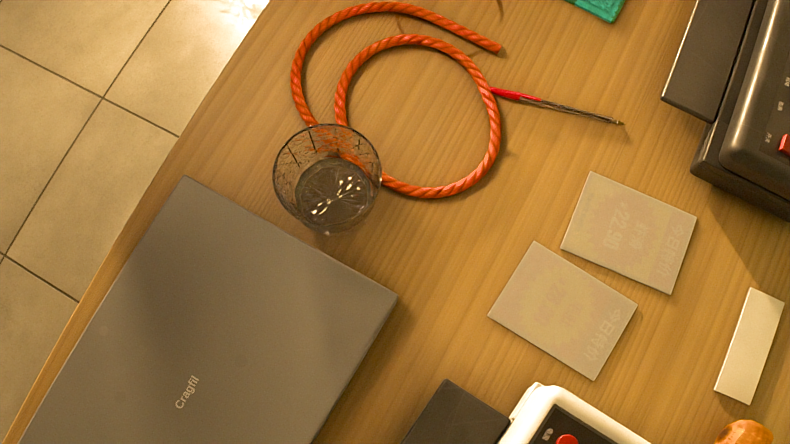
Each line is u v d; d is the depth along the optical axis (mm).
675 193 665
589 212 658
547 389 535
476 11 709
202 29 1532
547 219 659
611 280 646
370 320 615
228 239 631
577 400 527
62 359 629
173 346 609
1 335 1376
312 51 699
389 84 690
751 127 594
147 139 1473
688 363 628
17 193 1446
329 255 651
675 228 655
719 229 657
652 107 685
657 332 635
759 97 601
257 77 692
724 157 607
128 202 1441
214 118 683
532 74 693
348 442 613
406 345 633
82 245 1420
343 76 681
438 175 669
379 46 689
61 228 1428
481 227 657
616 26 706
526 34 703
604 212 658
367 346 610
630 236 653
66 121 1484
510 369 628
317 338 611
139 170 1457
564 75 693
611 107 685
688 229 654
